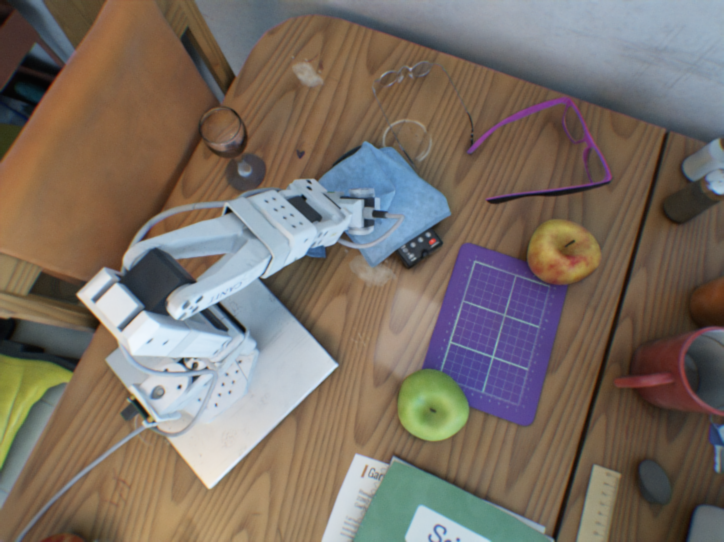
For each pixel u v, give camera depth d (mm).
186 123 598
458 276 558
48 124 429
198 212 584
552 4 555
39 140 425
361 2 671
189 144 617
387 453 512
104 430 519
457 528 484
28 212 431
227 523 495
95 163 485
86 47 449
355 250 570
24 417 1202
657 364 476
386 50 642
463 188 590
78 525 495
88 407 526
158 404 437
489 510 489
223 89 655
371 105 620
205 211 584
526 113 588
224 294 318
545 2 557
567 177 592
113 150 505
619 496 499
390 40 646
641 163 597
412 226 550
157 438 517
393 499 492
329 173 555
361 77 631
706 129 637
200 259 568
